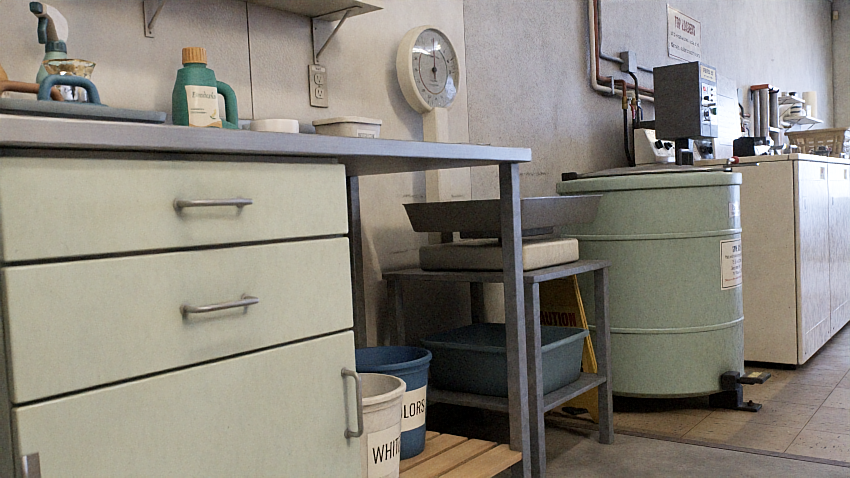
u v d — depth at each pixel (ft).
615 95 12.564
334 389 4.410
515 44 9.986
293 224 4.164
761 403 9.073
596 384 7.616
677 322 8.452
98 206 3.265
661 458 7.349
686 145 10.543
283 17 6.757
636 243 8.488
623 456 7.458
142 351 3.427
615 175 8.869
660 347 8.485
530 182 10.275
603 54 12.008
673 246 8.410
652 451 7.562
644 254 8.467
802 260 10.453
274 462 4.043
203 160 3.772
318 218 4.317
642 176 8.400
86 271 3.220
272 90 6.650
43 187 3.077
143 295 3.433
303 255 4.222
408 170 6.618
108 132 3.248
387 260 7.876
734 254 8.742
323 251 4.347
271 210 4.039
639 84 13.403
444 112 7.997
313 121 6.646
